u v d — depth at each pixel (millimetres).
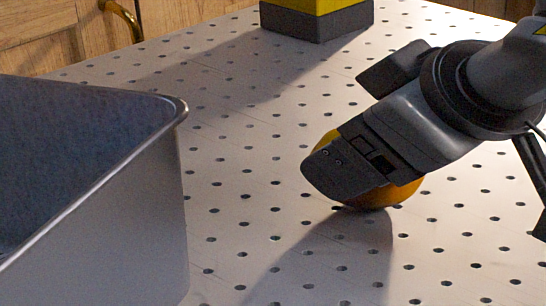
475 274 627
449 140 567
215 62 913
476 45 592
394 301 606
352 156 612
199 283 628
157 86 873
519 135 584
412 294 612
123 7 1106
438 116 571
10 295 432
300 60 912
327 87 862
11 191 629
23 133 598
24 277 439
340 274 631
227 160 759
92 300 499
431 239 662
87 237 479
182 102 542
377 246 656
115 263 511
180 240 575
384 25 976
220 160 764
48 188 617
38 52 1093
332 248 656
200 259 650
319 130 796
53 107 579
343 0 935
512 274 626
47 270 454
